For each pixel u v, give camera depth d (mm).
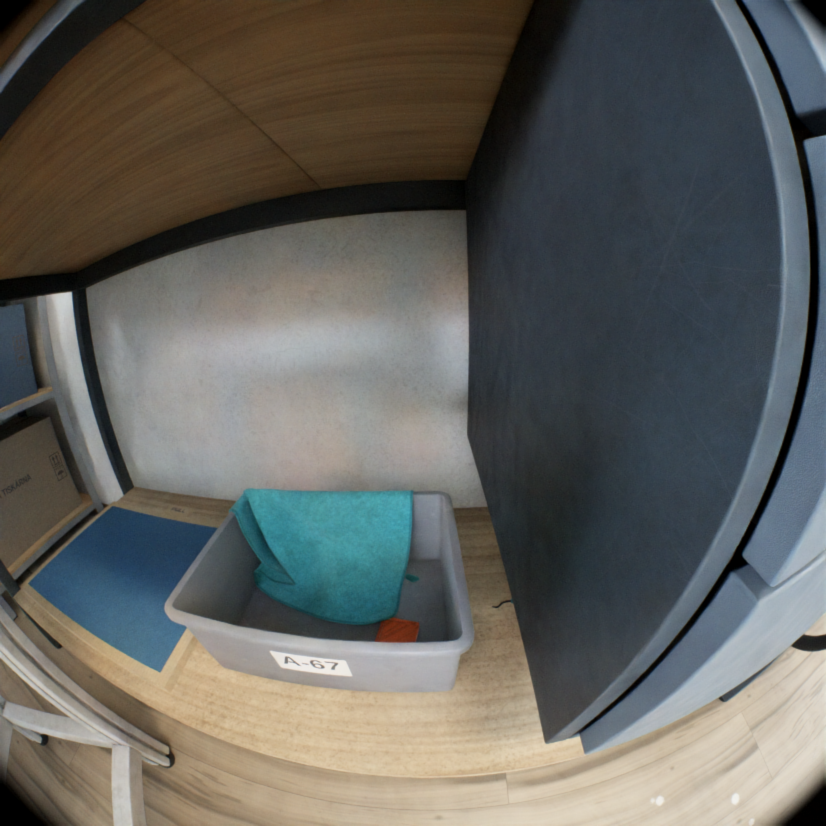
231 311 594
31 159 89
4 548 340
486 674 318
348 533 502
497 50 139
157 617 338
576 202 117
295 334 609
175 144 206
